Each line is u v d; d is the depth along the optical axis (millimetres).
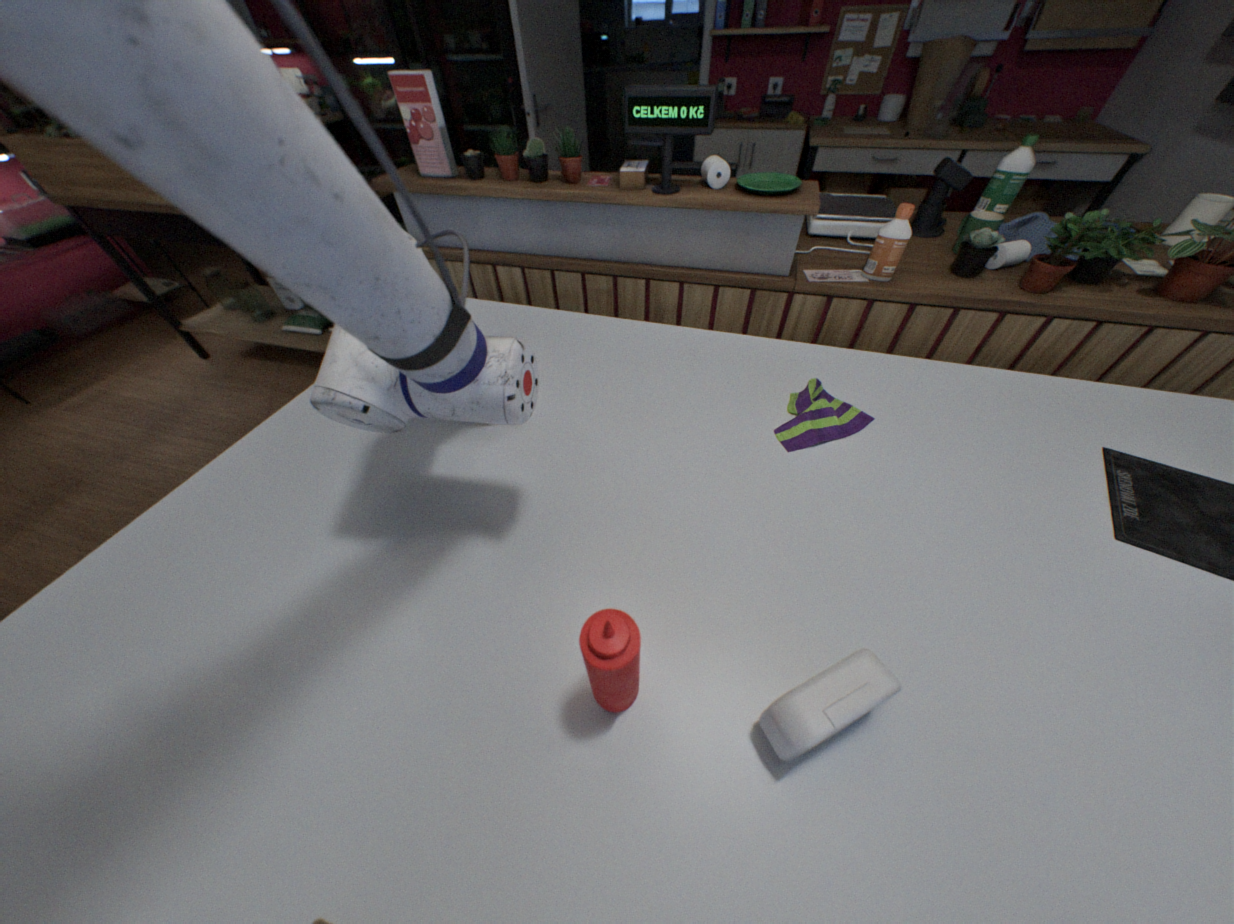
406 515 666
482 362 422
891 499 657
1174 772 420
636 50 5405
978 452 718
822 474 696
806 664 499
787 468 707
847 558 591
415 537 637
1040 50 2348
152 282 2887
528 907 371
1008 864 380
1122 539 594
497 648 522
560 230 1193
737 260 1121
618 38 5370
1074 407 786
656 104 895
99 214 2000
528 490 692
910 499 656
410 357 352
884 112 2591
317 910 374
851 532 619
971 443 732
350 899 378
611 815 411
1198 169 1828
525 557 608
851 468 702
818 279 1095
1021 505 642
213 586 592
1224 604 531
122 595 587
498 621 546
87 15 140
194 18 160
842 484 680
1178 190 1898
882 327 1121
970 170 2292
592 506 666
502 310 1110
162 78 160
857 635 519
